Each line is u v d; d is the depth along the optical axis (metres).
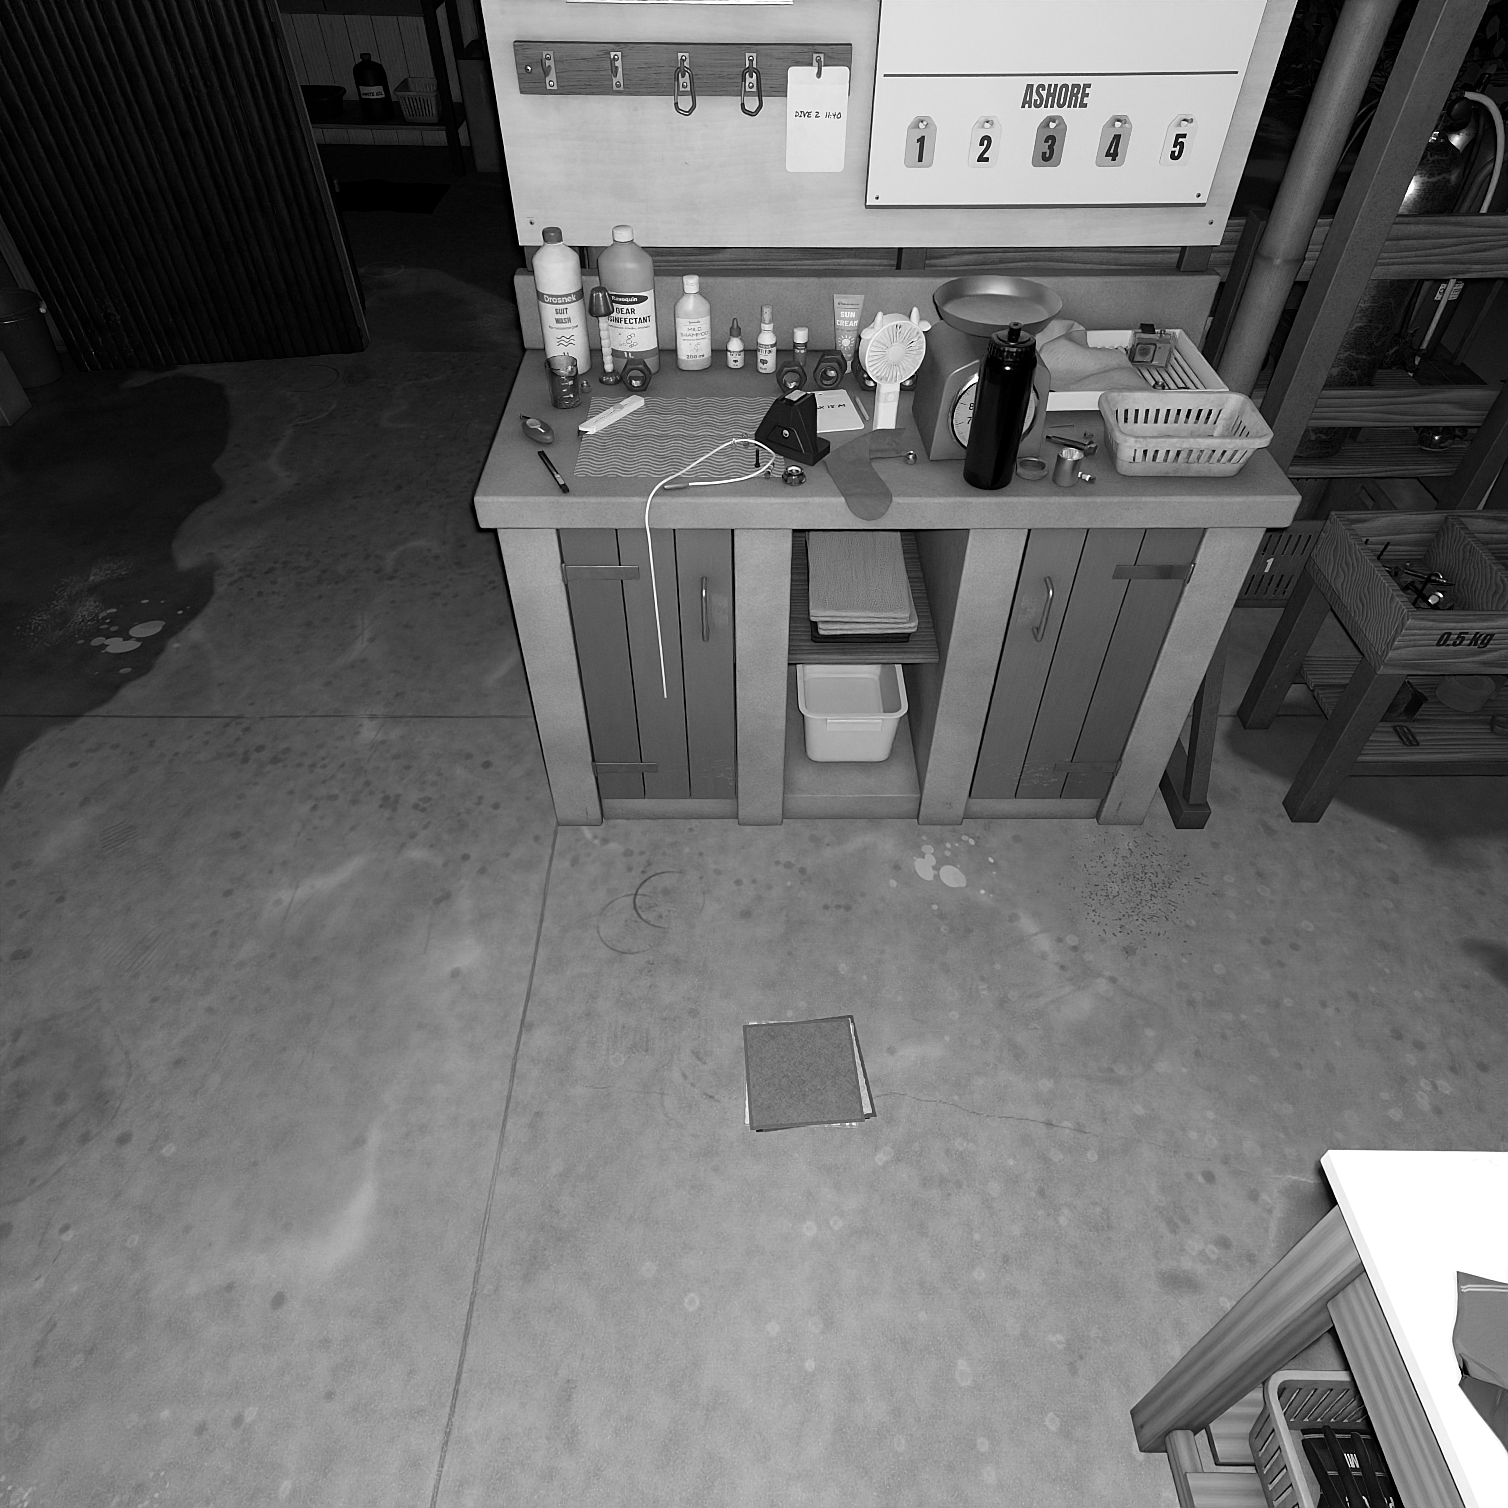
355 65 5.294
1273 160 5.733
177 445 3.434
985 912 2.095
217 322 3.757
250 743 2.434
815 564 2.081
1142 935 2.058
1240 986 1.976
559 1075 1.836
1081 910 2.101
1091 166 1.798
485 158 5.493
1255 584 2.775
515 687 2.583
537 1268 1.608
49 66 3.182
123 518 3.117
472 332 4.100
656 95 1.718
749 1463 1.432
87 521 3.103
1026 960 2.014
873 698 2.434
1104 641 1.898
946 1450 1.444
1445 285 3.299
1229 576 1.793
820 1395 1.489
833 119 1.719
